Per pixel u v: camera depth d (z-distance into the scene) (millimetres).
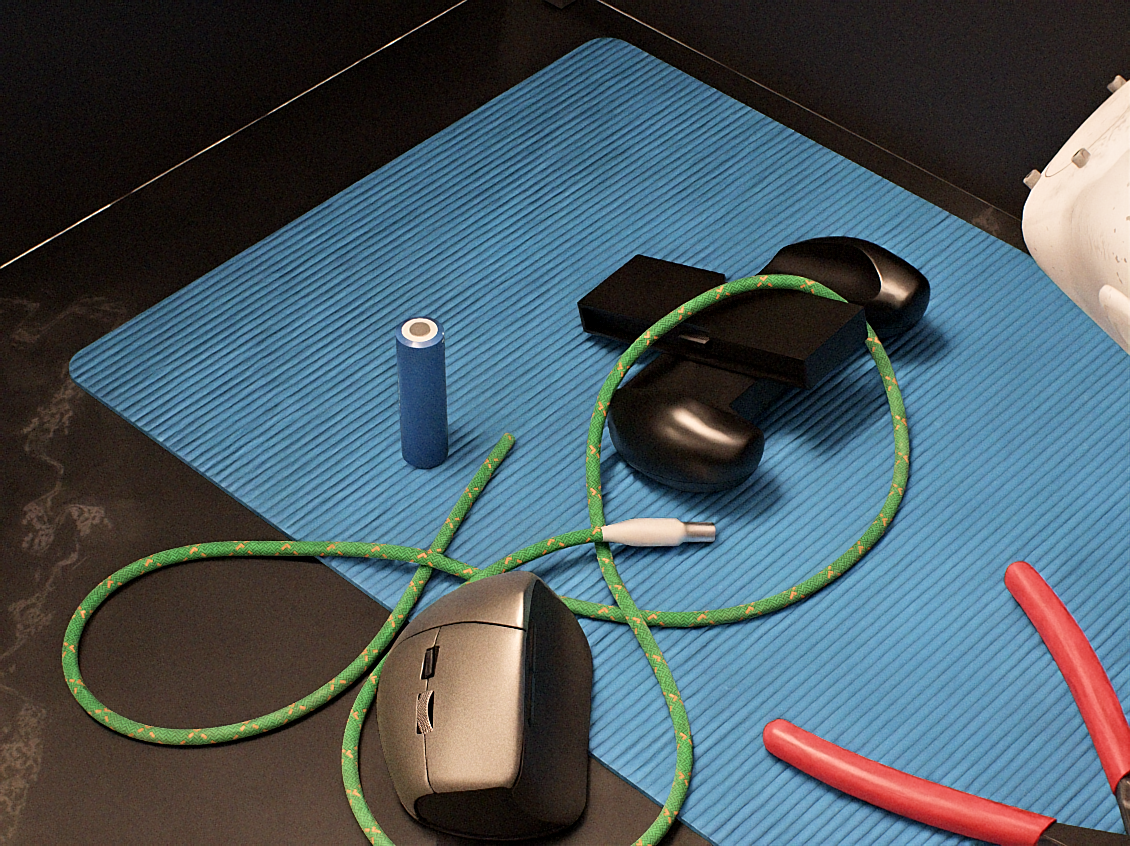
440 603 909
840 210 1143
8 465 1025
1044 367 1066
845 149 1180
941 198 1153
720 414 987
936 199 1153
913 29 1128
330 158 1174
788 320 1021
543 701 901
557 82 1213
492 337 1079
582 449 1029
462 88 1214
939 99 1138
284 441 1032
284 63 1190
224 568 984
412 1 1237
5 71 1063
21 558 988
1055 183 650
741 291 1033
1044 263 659
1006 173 1132
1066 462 1024
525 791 866
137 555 989
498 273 1110
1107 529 997
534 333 1081
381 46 1236
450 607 897
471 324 1085
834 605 967
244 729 919
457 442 1032
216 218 1141
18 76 1070
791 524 999
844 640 954
